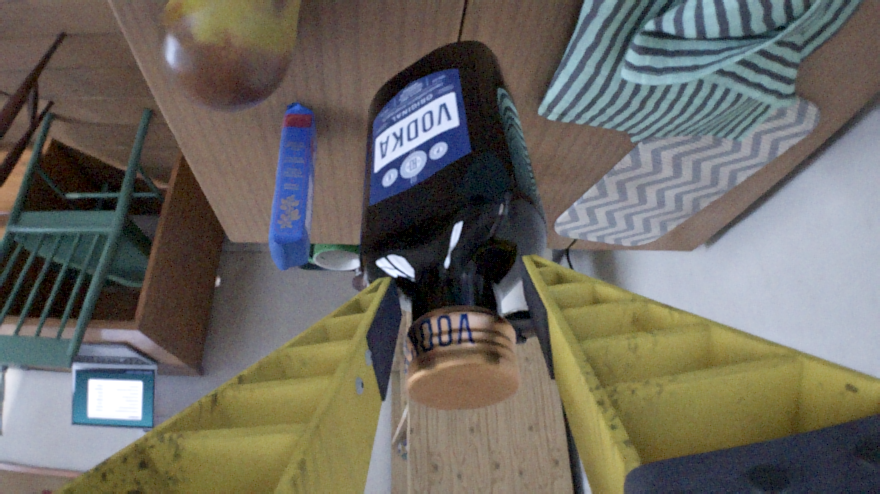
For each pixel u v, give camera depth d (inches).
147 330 53.09
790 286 17.35
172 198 60.62
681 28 9.32
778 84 11.21
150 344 55.59
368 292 5.16
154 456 2.86
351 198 17.32
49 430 65.67
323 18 10.62
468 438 35.82
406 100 7.14
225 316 77.23
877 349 13.42
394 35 11.12
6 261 54.69
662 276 26.28
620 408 2.54
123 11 10.01
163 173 72.59
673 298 25.19
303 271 82.35
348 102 13.03
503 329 4.91
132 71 54.13
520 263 5.23
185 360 64.56
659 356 3.06
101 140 64.75
